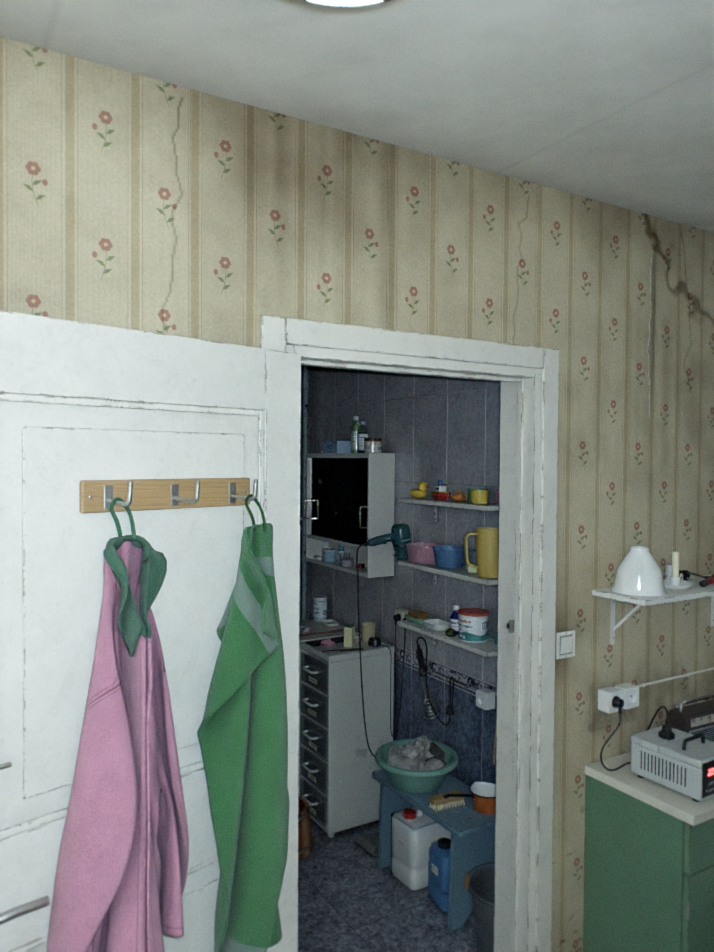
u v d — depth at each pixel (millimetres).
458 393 3102
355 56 1470
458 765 3114
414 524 3386
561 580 2232
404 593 3459
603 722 2344
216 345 1516
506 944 2274
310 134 1758
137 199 1551
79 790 1219
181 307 1605
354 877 3052
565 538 2237
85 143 1494
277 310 1724
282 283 1729
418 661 3171
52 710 1286
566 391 2225
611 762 2323
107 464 1352
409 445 3417
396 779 2965
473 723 3027
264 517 1484
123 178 1535
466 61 1486
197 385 1485
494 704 2909
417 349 1921
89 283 1504
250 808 1464
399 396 3488
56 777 1294
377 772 3156
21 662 1256
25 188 1439
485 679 2961
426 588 3306
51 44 1436
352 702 3397
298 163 1743
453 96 1630
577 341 2245
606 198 2257
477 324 2039
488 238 2052
